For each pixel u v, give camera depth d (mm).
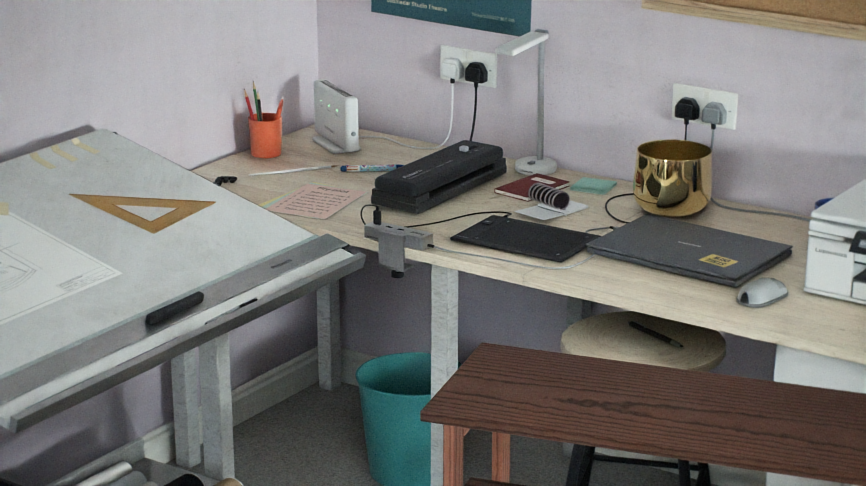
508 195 4382
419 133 4782
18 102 4095
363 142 4749
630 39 4379
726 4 4210
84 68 4228
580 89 4492
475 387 3306
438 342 4159
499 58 4584
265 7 4669
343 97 4604
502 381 3328
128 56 4330
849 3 4057
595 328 4123
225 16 4560
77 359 3442
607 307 4649
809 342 3638
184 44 4469
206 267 3813
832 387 3666
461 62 4634
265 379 4991
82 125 4263
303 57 4830
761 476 4551
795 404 3243
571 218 4249
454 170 4349
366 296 5044
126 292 3679
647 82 4391
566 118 4538
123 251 3804
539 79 4475
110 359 3477
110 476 4239
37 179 3982
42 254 3736
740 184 4348
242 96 4676
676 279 3918
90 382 3382
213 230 3943
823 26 4069
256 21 4654
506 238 4107
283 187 4441
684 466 4029
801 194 4274
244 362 4920
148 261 3790
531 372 3362
